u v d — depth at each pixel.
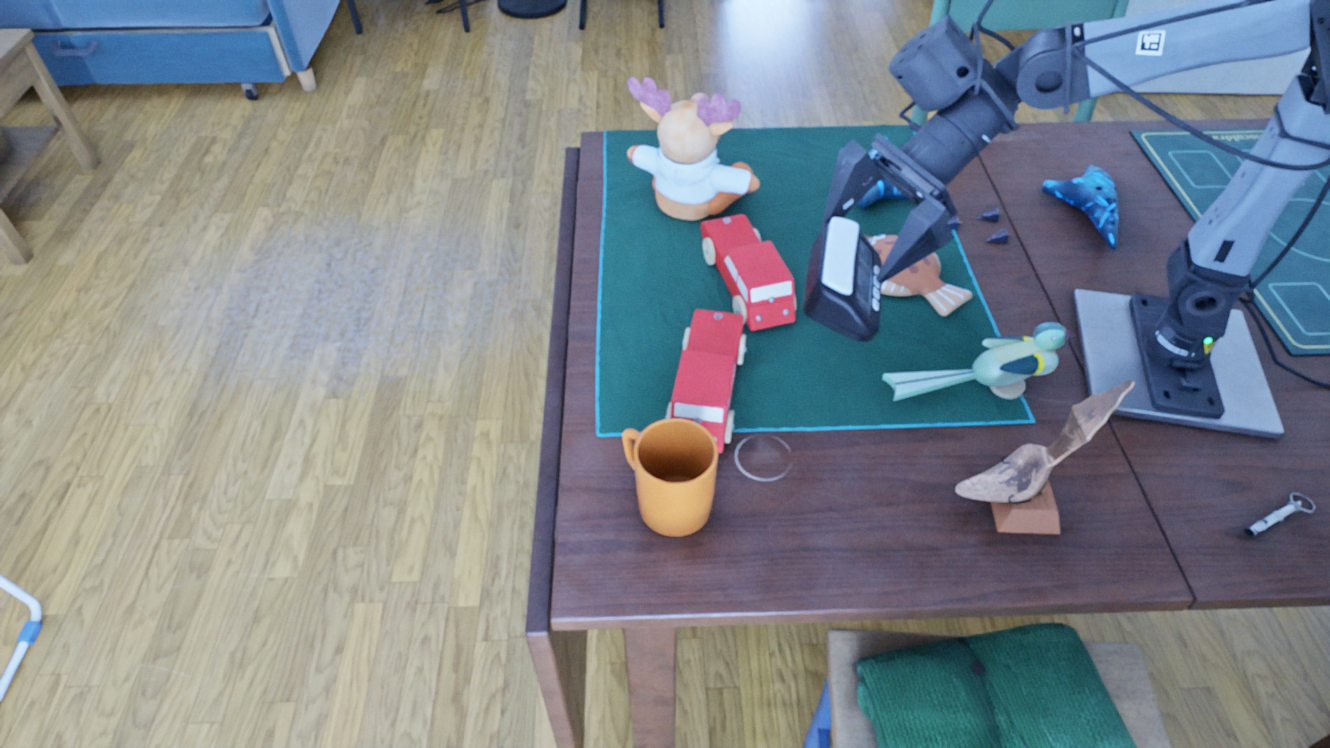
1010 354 0.958
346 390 1.992
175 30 2.703
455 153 2.648
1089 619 1.604
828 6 3.323
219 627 1.596
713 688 1.517
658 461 0.896
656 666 0.951
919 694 0.995
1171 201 1.255
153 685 1.522
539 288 2.228
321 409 1.953
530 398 1.974
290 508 1.773
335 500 1.786
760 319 1.052
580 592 0.833
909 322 1.083
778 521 0.887
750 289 1.033
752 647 1.568
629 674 0.966
